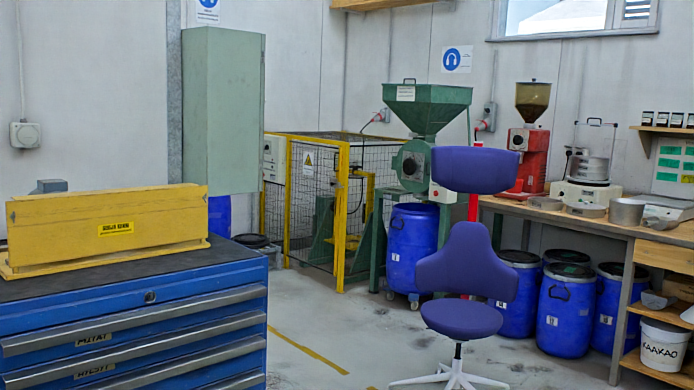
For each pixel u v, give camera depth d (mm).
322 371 2967
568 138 3738
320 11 5059
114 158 1802
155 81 1850
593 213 3010
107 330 1238
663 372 2807
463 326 2377
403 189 4081
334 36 5211
